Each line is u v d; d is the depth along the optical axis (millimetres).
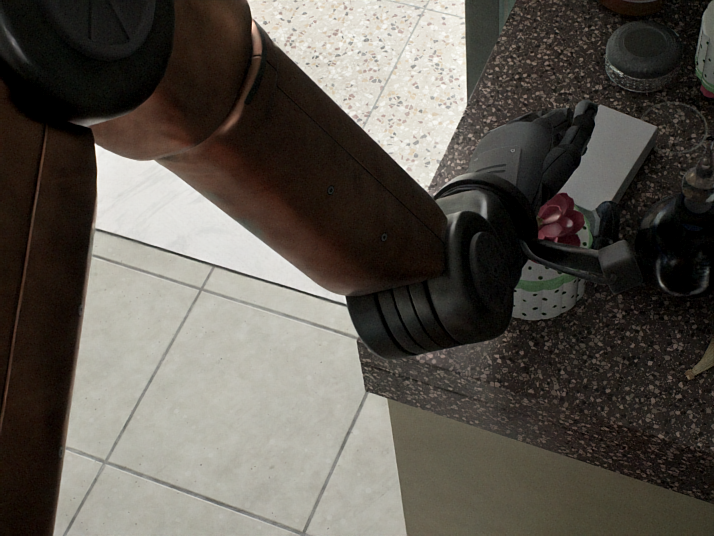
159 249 1958
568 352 883
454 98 2077
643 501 955
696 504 926
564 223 865
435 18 2181
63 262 393
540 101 1012
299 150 529
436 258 616
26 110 390
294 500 1700
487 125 1003
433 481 1081
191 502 1711
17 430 367
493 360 885
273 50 517
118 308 1896
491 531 1121
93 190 413
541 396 866
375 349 660
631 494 954
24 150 387
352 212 561
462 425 971
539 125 790
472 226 646
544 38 1050
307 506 1694
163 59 437
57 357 386
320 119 548
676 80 1013
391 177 593
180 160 510
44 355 381
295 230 555
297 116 531
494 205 696
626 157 948
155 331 1868
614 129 964
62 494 1733
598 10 1063
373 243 577
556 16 1063
